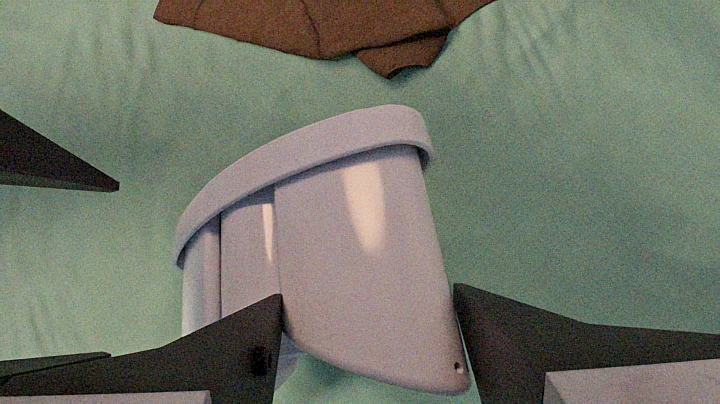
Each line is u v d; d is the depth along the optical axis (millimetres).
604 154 223
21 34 245
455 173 224
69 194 228
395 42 232
